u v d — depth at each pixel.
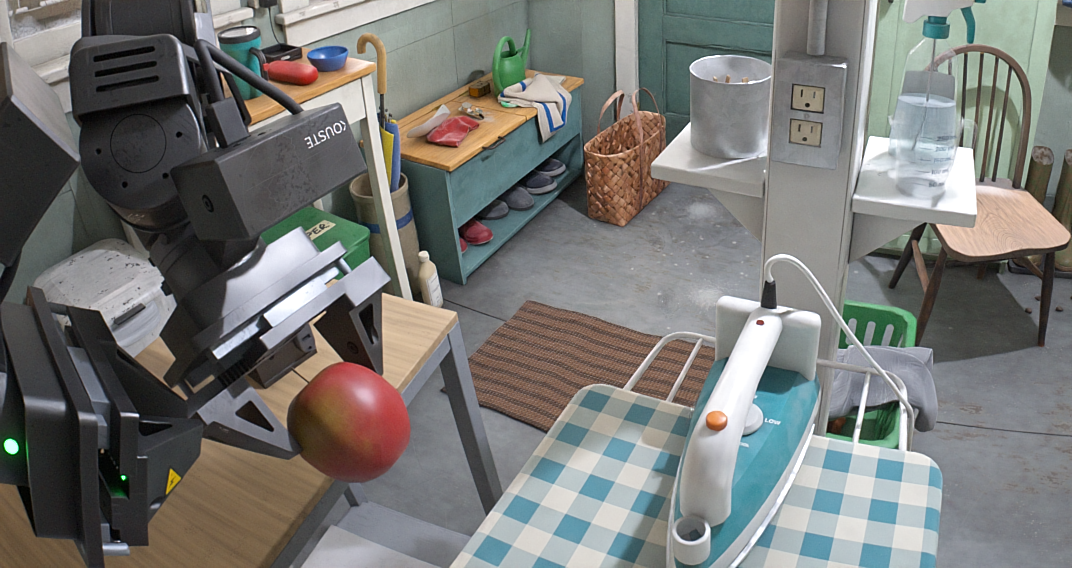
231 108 0.216
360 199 1.767
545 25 2.946
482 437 0.910
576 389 1.629
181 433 0.172
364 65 1.560
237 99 0.281
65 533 0.100
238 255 0.254
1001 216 1.821
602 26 2.871
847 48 0.689
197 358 0.214
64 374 0.129
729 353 0.607
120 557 0.333
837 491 0.522
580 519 0.474
